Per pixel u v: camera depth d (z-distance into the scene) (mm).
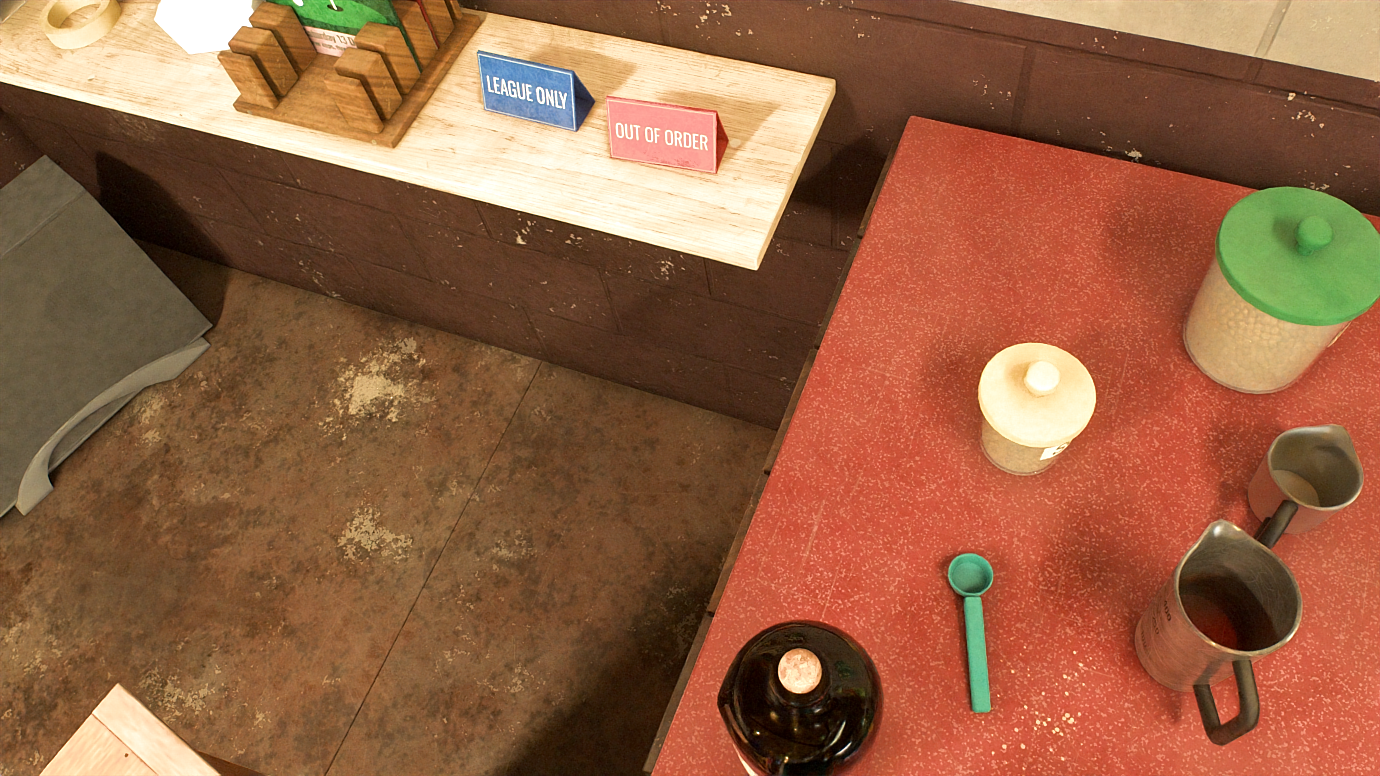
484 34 1216
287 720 1762
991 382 816
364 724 1745
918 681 790
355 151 1141
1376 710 741
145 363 2101
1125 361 909
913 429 898
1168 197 994
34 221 1772
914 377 924
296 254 2092
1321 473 813
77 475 2060
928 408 907
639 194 1065
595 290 1742
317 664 1808
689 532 1861
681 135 1049
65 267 1847
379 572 1885
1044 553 830
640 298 1707
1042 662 787
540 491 1934
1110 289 948
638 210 1055
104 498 2026
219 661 1829
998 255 980
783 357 1696
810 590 835
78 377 1988
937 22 1005
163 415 2112
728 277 1550
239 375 2143
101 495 2030
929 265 983
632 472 1934
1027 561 828
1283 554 808
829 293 1485
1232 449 857
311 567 1904
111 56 1276
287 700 1780
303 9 1152
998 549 836
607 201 1065
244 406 2102
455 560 1881
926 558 839
